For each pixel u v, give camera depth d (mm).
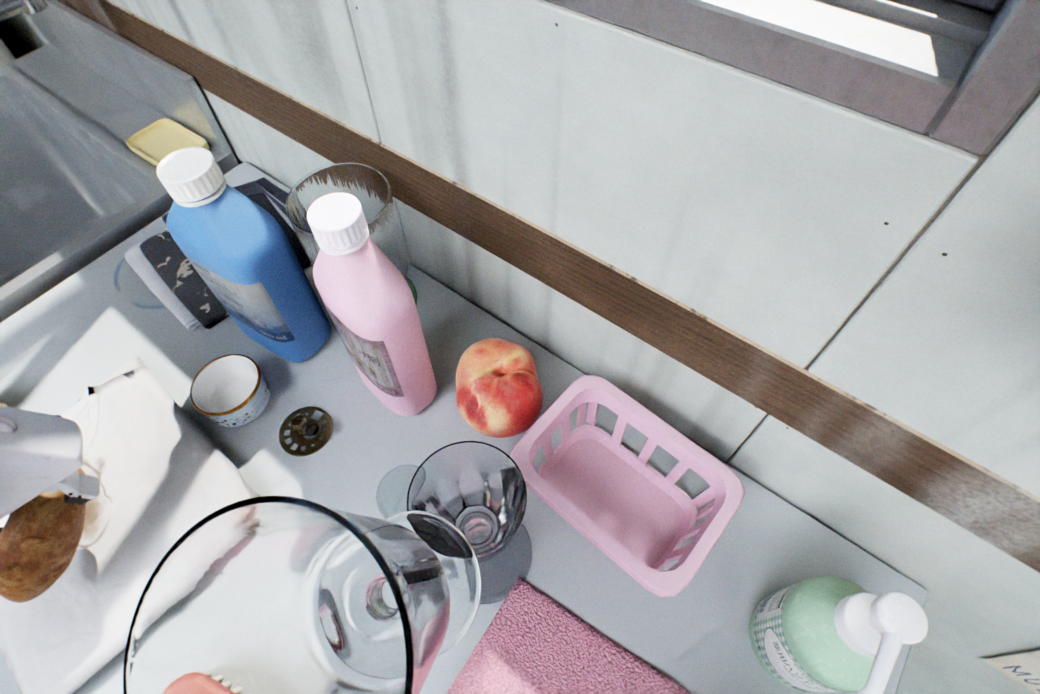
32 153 1031
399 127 496
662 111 316
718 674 427
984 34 233
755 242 337
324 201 386
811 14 255
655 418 469
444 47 392
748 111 284
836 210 290
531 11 326
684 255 383
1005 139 223
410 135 494
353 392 575
